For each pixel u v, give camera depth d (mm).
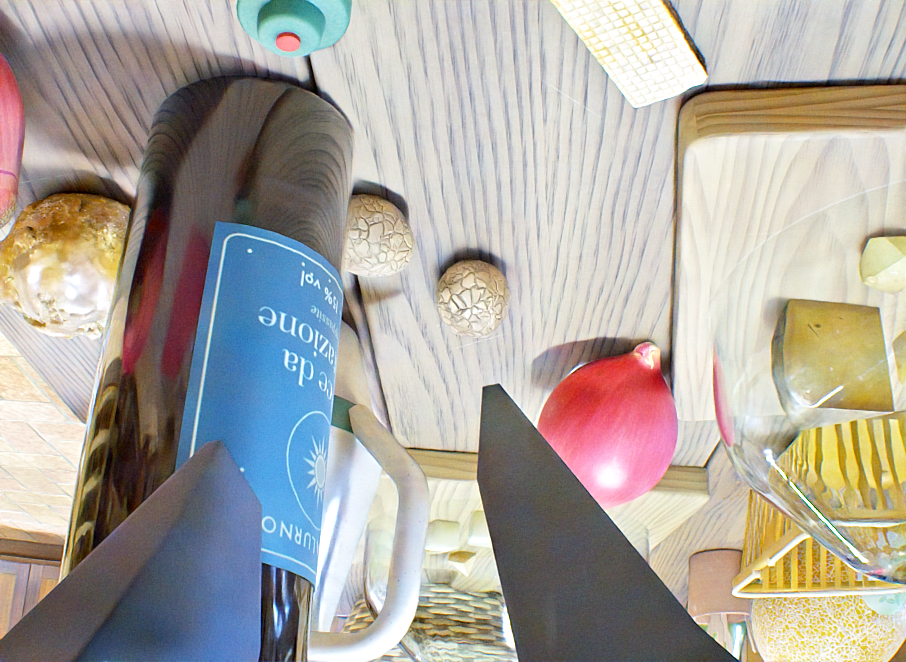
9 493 3662
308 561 283
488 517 68
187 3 308
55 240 378
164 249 304
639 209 395
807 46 305
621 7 288
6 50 330
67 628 68
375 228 384
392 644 391
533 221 408
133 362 288
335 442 438
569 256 430
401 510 411
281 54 281
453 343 511
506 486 71
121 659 69
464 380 551
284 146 324
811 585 644
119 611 70
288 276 306
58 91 350
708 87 328
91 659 65
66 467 3287
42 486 3525
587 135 356
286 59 330
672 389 502
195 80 342
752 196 344
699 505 661
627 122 348
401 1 304
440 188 392
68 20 316
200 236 304
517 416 81
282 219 313
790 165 326
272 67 334
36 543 4353
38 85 347
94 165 390
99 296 385
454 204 401
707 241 372
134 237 317
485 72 331
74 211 387
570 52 319
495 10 304
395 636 391
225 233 304
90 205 394
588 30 298
